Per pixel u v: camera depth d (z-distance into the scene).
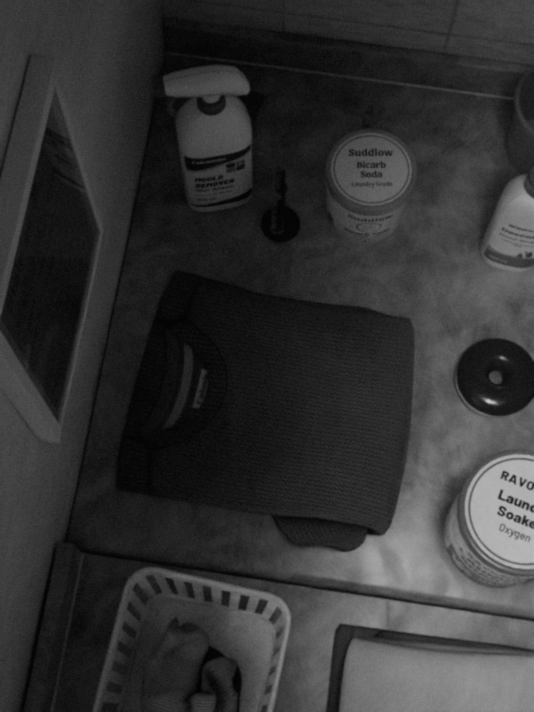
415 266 1.441
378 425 1.334
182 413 1.371
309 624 1.306
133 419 1.373
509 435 1.374
